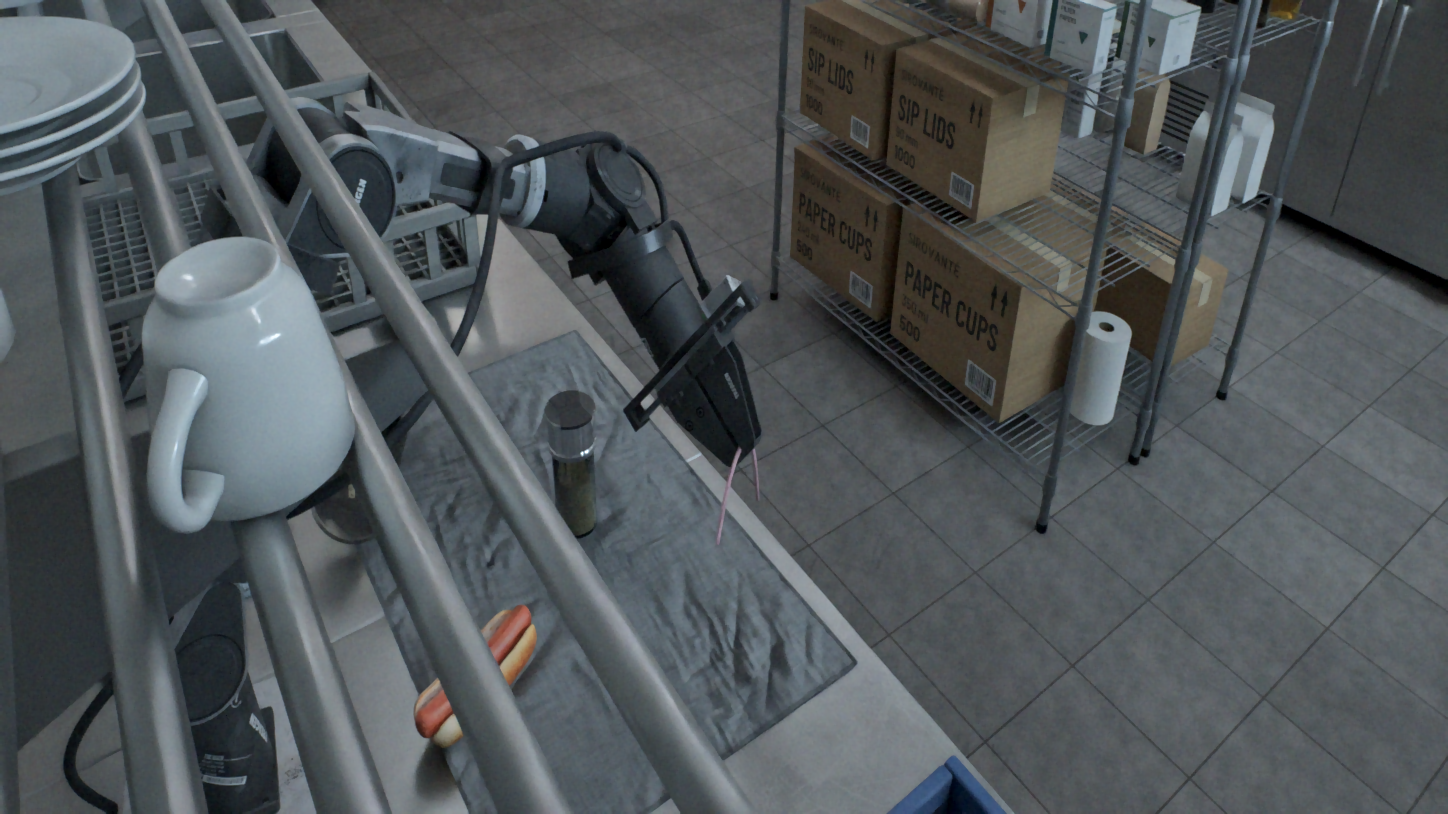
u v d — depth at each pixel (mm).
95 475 307
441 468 1039
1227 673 2099
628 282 809
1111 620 2205
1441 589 2304
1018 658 2116
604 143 820
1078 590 2271
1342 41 3372
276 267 290
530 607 898
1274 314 3231
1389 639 2183
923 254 2591
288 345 287
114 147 1978
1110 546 2384
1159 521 2456
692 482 1035
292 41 2043
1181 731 1984
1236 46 2122
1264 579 2313
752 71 4805
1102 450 2664
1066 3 2041
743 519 996
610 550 956
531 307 1286
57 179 459
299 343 291
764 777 774
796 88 4649
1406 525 2470
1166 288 2634
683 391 830
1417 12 3164
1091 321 2463
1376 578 2326
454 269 1306
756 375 2880
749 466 2571
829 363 2938
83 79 477
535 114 4316
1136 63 1893
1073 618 2206
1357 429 2768
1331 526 2459
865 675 853
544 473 1038
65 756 638
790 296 3221
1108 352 2405
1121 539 2404
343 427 313
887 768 784
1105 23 2000
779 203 3051
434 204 1446
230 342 276
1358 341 3120
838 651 871
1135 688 2063
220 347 275
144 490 359
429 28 5161
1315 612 2238
